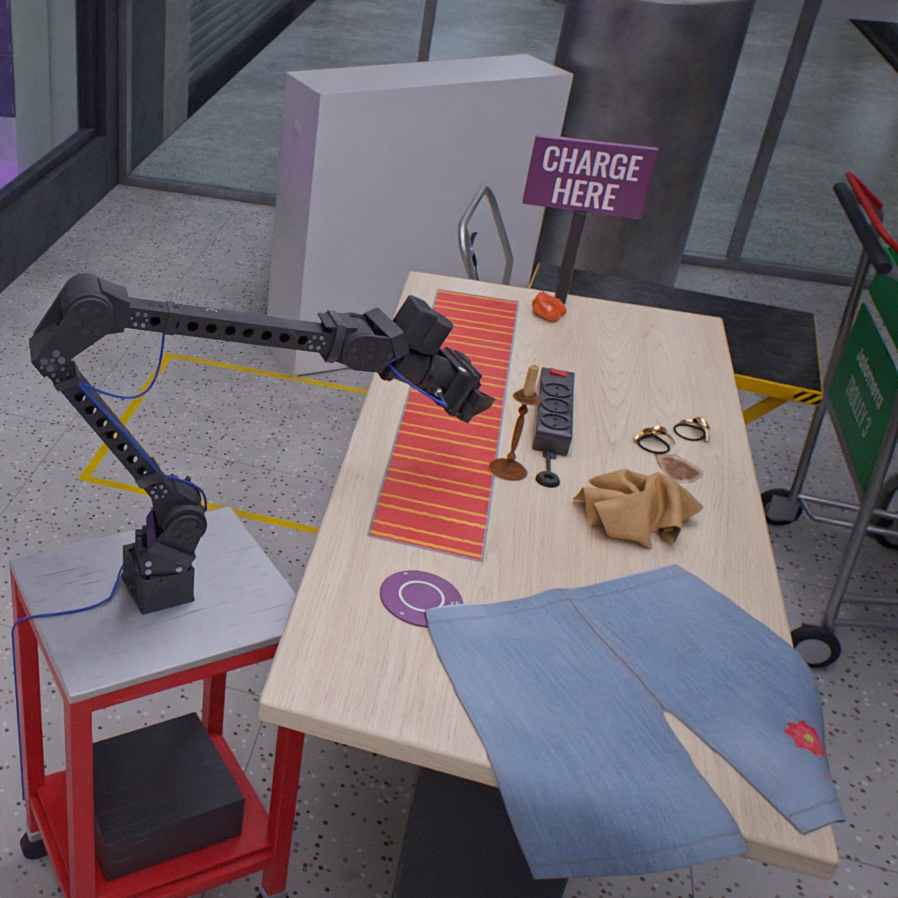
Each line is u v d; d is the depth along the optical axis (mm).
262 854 1956
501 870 1516
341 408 3643
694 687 1312
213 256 4698
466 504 1631
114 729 2459
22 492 3224
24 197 4462
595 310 2191
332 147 3403
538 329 2118
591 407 1872
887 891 2128
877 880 2149
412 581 1474
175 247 4777
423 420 1831
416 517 1603
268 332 1545
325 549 1539
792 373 2604
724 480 1691
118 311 1461
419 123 3452
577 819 1183
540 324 2136
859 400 2594
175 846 1914
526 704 1291
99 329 1440
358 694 1306
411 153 3498
